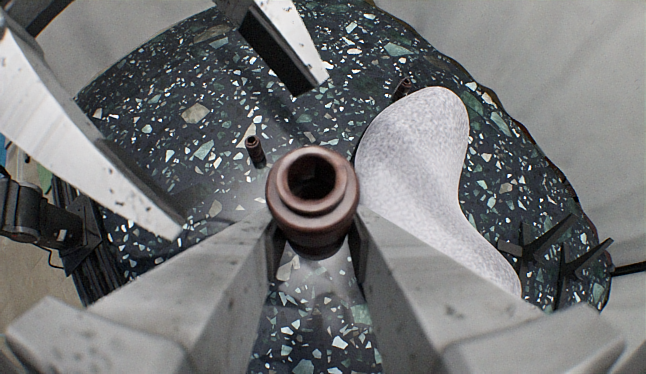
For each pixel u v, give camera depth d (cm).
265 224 7.3
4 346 56.7
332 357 31.7
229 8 6.3
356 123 45.5
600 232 42.4
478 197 42.7
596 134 34.2
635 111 23.2
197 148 41.0
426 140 25.6
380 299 5.3
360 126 45.3
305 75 6.9
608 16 18.1
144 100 43.9
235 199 38.6
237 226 7.0
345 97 47.4
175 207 5.9
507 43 40.8
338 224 5.9
